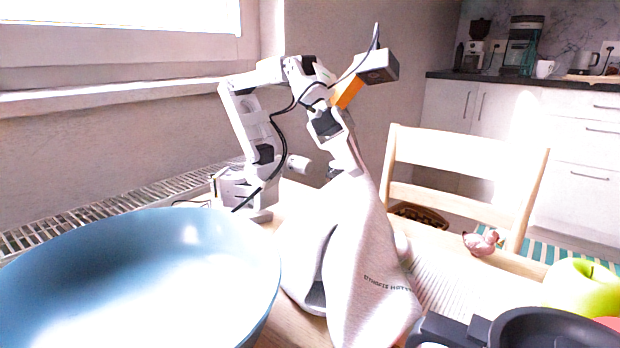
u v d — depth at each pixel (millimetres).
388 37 1521
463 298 395
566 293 338
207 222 429
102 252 394
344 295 339
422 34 1855
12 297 304
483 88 1906
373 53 356
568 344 163
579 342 164
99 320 345
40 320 318
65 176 603
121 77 728
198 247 431
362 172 392
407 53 1749
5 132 517
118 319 349
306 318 364
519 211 725
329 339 338
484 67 2348
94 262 386
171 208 429
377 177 1846
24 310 311
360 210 380
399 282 380
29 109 508
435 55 2130
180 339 327
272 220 570
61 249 359
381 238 391
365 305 352
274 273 325
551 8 2017
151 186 704
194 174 770
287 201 641
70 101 551
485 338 159
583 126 1668
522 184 719
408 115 2000
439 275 436
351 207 390
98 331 333
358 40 1314
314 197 423
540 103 1755
